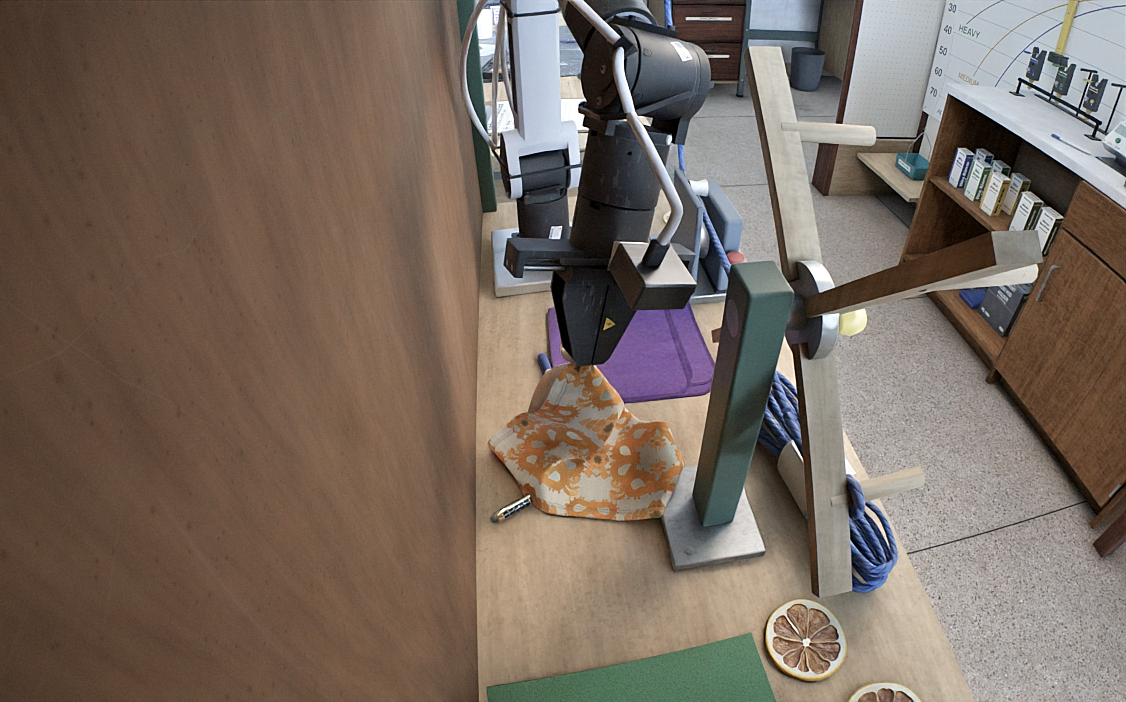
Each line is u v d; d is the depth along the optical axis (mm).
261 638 120
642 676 386
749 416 396
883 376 1802
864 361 1859
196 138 115
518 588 459
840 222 2563
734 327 357
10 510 58
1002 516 1371
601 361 470
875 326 1995
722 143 3266
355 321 231
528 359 669
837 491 350
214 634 102
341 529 187
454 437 450
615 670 390
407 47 373
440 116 520
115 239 87
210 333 119
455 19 694
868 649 401
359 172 250
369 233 262
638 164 381
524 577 466
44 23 65
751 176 2925
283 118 166
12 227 62
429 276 411
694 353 666
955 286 240
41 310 68
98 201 82
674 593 451
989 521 1364
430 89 468
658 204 943
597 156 386
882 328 1986
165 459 97
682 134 400
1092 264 1255
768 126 366
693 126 3477
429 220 428
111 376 84
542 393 511
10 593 55
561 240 428
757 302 330
